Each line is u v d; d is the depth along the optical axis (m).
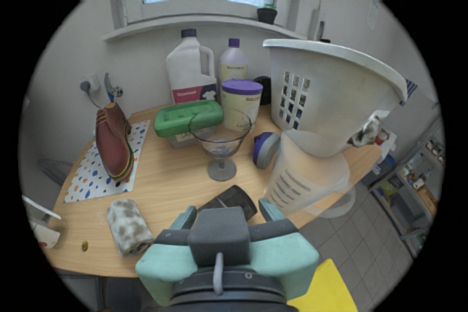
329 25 0.373
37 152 0.234
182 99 0.363
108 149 0.206
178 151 0.294
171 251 0.058
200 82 0.347
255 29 0.367
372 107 0.134
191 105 0.304
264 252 0.055
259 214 0.194
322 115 0.210
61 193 0.154
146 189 0.214
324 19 0.316
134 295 0.402
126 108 0.432
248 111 0.297
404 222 0.533
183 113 0.270
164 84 0.437
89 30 0.151
